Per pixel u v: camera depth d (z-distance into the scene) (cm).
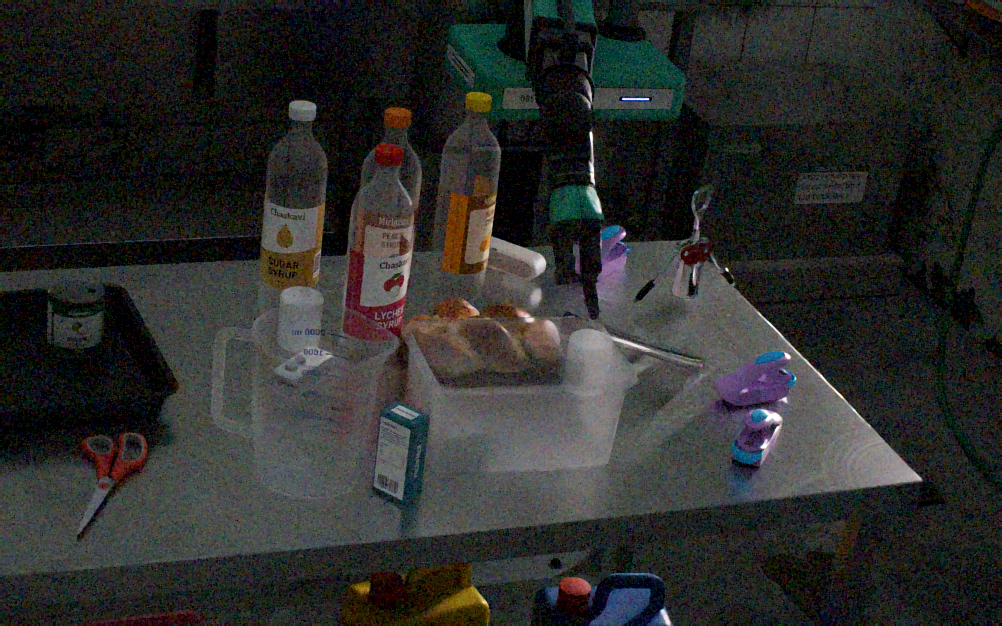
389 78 387.7
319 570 203.3
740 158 440.4
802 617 340.6
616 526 215.3
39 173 429.7
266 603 324.8
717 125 432.8
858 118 449.8
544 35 263.9
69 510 201.5
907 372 434.9
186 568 197.0
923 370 436.8
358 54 382.5
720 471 226.3
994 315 448.9
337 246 457.8
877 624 341.2
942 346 422.9
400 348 244.3
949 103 461.3
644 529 217.1
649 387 243.2
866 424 241.3
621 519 215.1
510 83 294.2
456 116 322.4
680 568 350.5
